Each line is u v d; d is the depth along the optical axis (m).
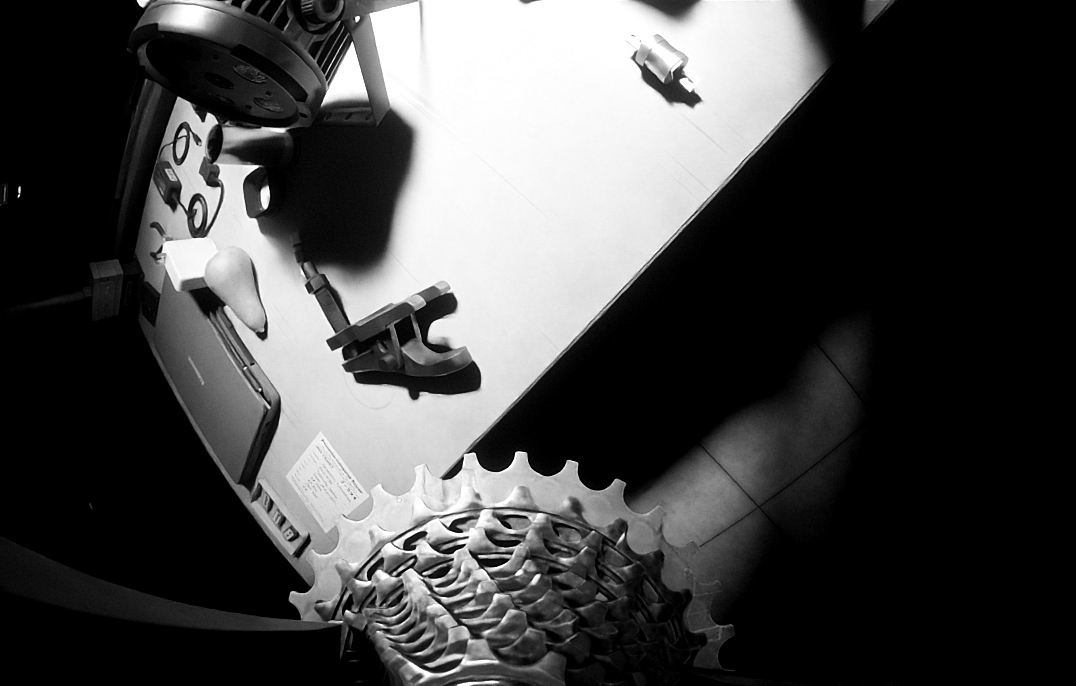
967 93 0.646
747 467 1.085
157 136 0.567
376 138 0.403
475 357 0.417
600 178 0.340
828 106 0.816
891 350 0.887
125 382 2.347
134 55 0.191
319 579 0.092
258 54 0.207
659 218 0.332
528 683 0.054
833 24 0.241
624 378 1.153
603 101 0.324
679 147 0.313
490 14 0.334
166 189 0.535
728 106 0.291
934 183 0.754
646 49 0.277
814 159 0.863
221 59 0.216
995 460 0.799
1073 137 0.500
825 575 1.058
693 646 0.087
